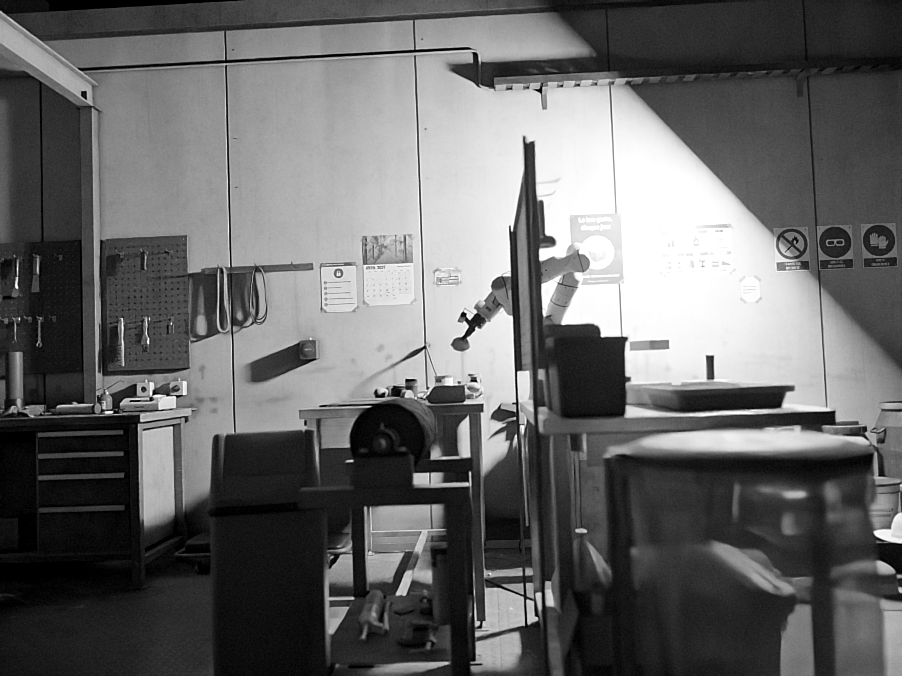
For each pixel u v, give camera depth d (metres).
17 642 3.265
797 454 1.228
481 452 4.647
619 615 1.466
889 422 4.340
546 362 2.346
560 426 1.952
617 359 1.982
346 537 4.533
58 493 4.128
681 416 1.940
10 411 4.149
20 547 4.305
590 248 4.765
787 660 2.756
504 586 3.805
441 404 3.249
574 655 1.797
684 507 3.238
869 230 4.694
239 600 2.539
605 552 4.195
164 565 4.574
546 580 3.871
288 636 2.565
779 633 2.027
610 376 1.983
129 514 4.106
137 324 4.849
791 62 4.635
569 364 1.987
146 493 4.281
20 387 4.582
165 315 4.844
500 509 4.720
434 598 2.503
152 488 4.360
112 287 4.866
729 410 2.031
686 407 2.081
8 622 3.554
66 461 4.133
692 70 4.659
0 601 3.917
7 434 4.730
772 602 1.998
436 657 2.210
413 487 2.153
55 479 4.101
